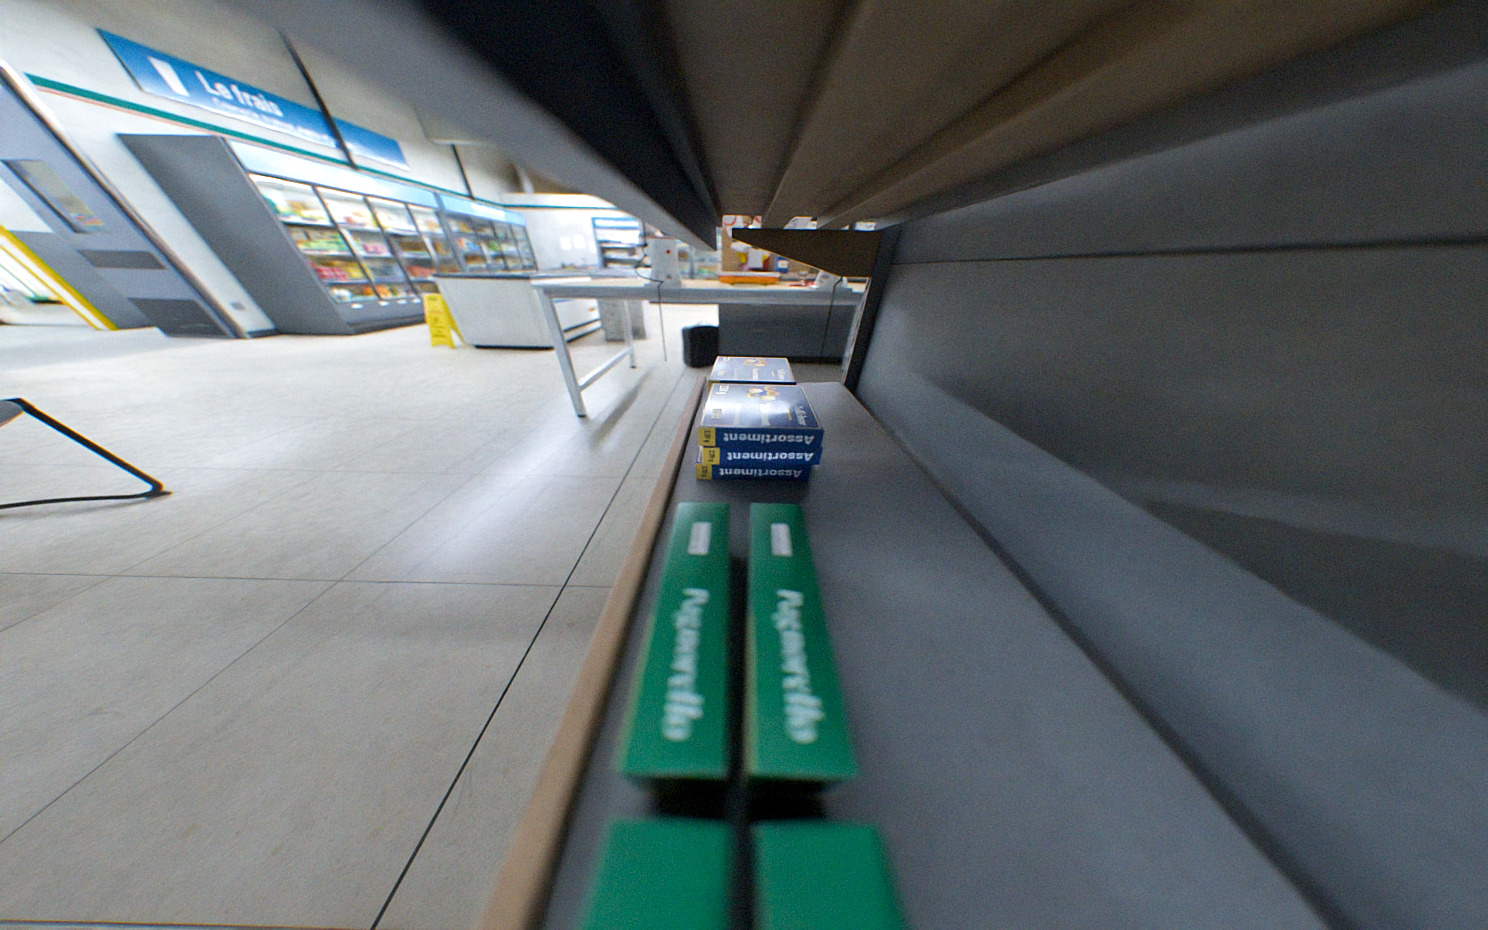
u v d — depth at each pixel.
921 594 0.316
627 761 0.149
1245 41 0.123
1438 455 0.153
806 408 0.488
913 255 0.627
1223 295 0.223
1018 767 0.206
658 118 0.195
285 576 0.966
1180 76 0.145
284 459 1.536
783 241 0.702
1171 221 0.252
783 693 0.174
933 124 0.249
